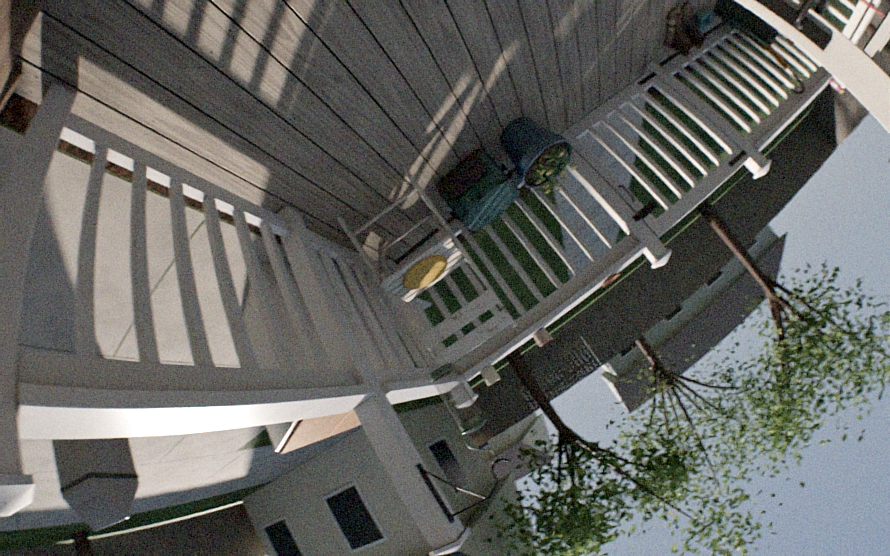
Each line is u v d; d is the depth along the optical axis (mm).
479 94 1514
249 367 765
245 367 770
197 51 741
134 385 466
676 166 1729
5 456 190
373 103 1271
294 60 953
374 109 1298
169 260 1262
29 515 1937
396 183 1738
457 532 942
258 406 667
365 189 1653
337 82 1110
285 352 918
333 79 1092
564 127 2084
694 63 1800
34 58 411
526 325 1890
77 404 319
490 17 1179
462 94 1465
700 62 2191
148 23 585
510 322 1709
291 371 887
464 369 1960
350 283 1642
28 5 243
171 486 3793
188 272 754
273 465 5871
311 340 1063
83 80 564
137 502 3616
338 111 1216
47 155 438
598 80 1835
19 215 344
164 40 652
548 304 1871
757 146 1533
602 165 1886
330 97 1146
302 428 1535
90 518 1026
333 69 1059
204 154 1022
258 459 4897
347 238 1881
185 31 672
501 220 2689
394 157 1582
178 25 646
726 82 2729
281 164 1263
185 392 515
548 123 1968
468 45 1250
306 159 1316
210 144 1009
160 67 703
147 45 629
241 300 1768
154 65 687
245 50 831
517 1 1164
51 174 663
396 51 1125
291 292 1131
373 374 1200
